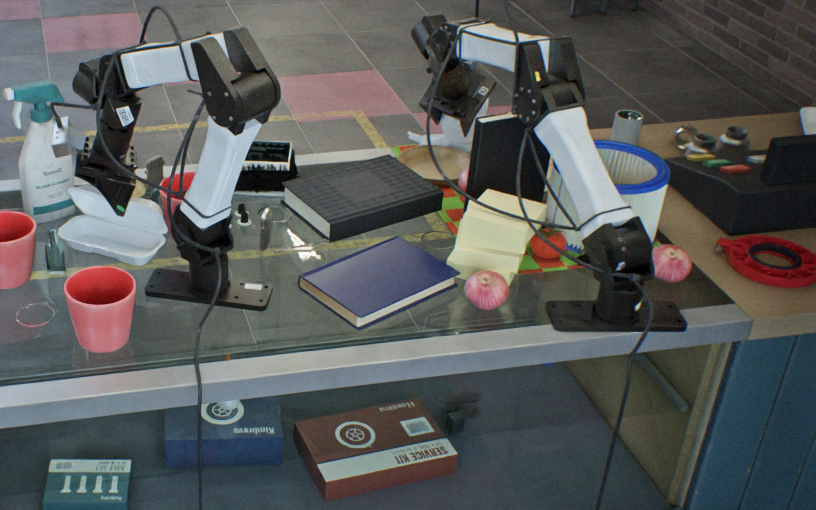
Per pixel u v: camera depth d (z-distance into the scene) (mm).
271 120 4575
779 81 4796
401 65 5095
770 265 1780
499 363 1634
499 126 1790
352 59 5162
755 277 1770
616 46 5288
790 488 1967
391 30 5495
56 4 5851
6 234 1796
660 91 4820
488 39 1749
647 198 1782
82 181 2077
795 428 1885
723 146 2155
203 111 4658
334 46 5308
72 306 1569
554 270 1801
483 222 1716
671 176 2043
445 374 1626
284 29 5514
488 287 1679
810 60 4593
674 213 1964
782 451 1911
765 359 1784
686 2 5403
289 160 1995
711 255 1842
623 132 2153
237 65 1529
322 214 1883
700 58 5150
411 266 1764
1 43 5354
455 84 1983
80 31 5497
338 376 1590
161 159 2024
